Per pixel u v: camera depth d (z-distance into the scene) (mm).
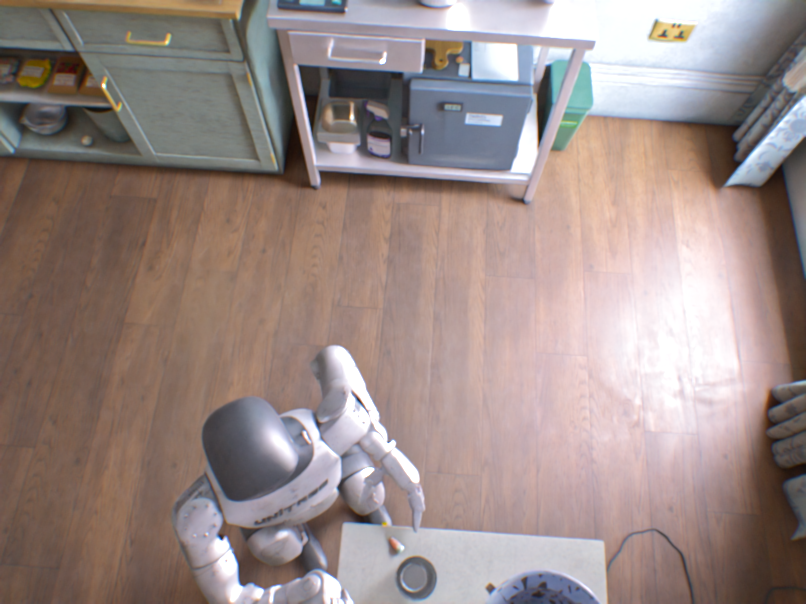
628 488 2079
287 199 2493
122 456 2079
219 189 2505
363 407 1099
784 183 2585
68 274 2340
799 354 2284
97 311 2283
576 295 2357
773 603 1948
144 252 2384
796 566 1993
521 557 1260
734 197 2551
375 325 2289
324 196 2503
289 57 1857
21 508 2005
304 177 2537
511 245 2435
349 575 1239
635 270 2405
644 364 2254
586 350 2270
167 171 2533
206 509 957
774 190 2570
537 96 2624
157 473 2061
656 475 2098
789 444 2039
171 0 1714
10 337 2235
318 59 1823
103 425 2119
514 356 2254
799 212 2479
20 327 2251
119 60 1929
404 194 2516
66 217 2437
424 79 1987
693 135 2672
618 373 2238
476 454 2112
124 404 2149
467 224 2468
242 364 2217
